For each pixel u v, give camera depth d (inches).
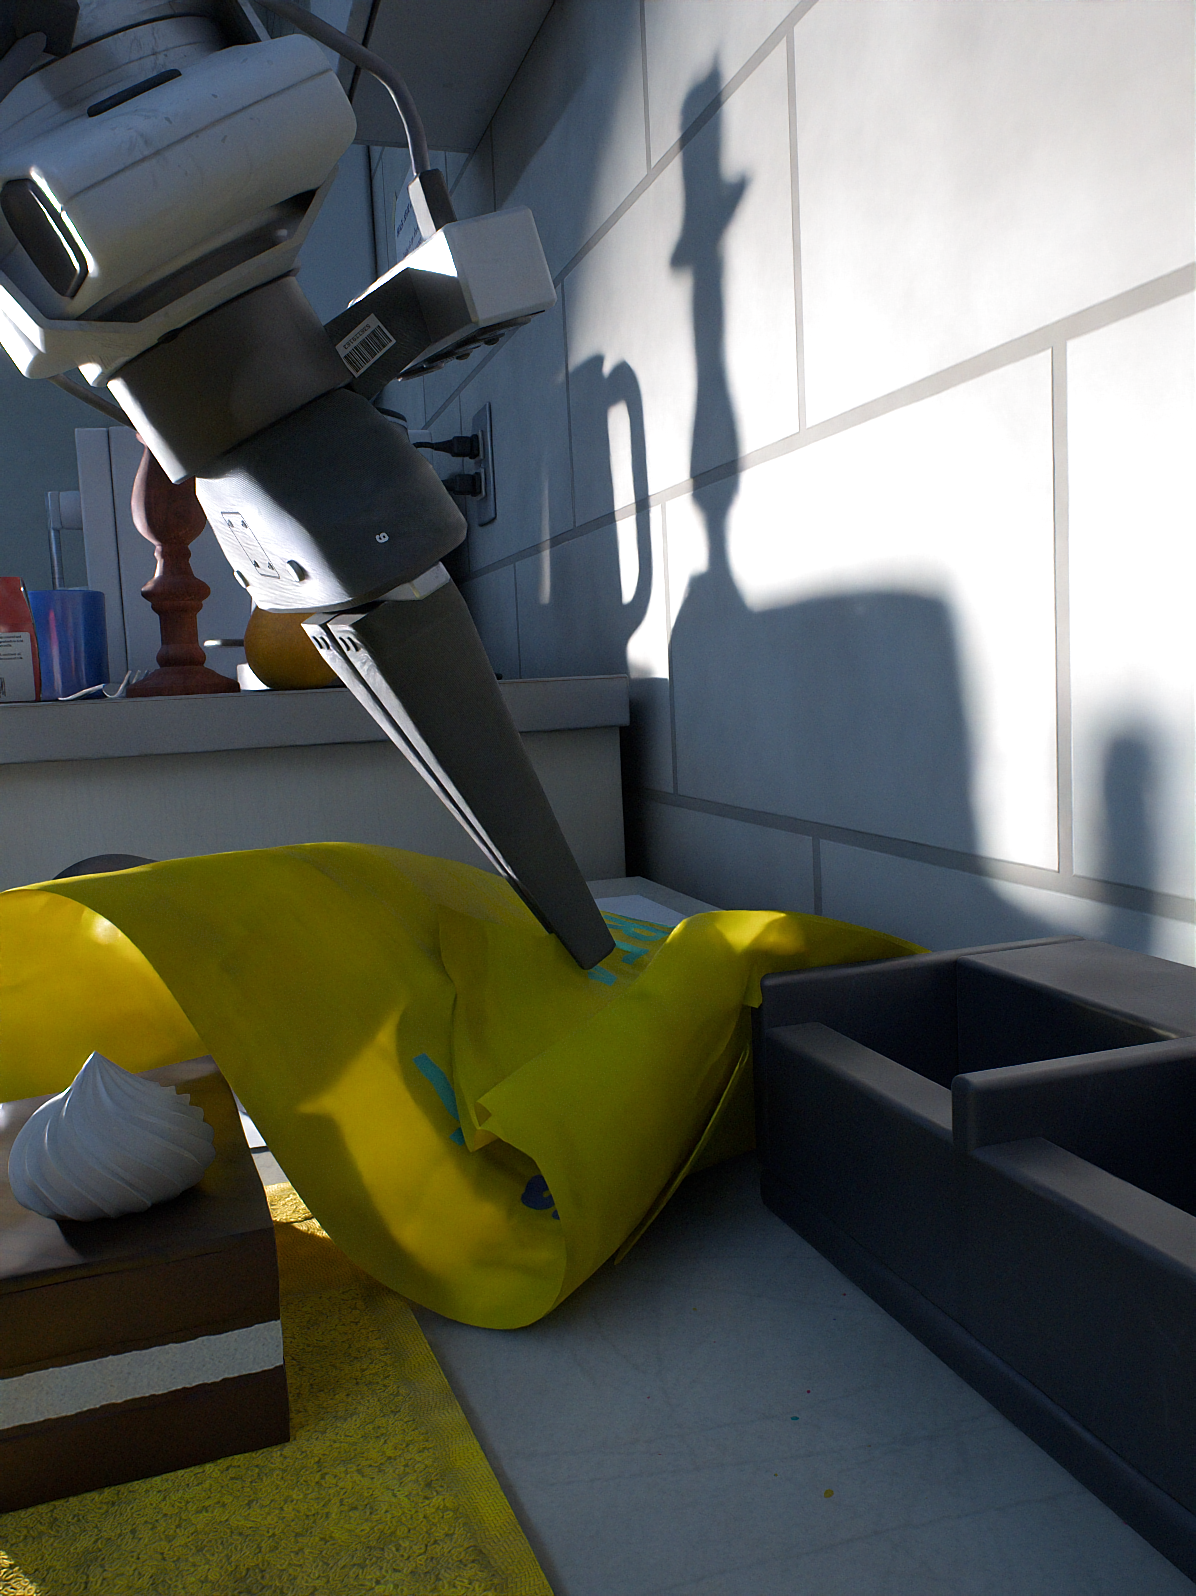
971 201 20.01
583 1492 8.69
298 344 12.63
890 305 22.43
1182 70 15.78
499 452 49.53
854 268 23.49
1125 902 17.88
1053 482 18.66
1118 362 17.21
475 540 54.61
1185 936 16.84
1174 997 11.31
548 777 35.25
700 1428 9.36
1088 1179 8.65
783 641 27.42
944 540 21.41
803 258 25.30
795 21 24.88
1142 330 16.75
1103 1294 8.02
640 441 34.75
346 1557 7.94
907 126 21.52
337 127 10.31
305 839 33.34
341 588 12.06
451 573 59.89
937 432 21.36
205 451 12.58
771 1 25.75
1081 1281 8.21
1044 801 19.42
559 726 34.21
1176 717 16.69
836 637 25.19
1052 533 18.77
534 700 33.94
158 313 11.36
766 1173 12.96
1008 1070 9.54
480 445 51.04
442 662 13.67
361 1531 8.18
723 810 31.23
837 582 24.98
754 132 26.90
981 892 21.16
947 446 21.12
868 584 23.87
